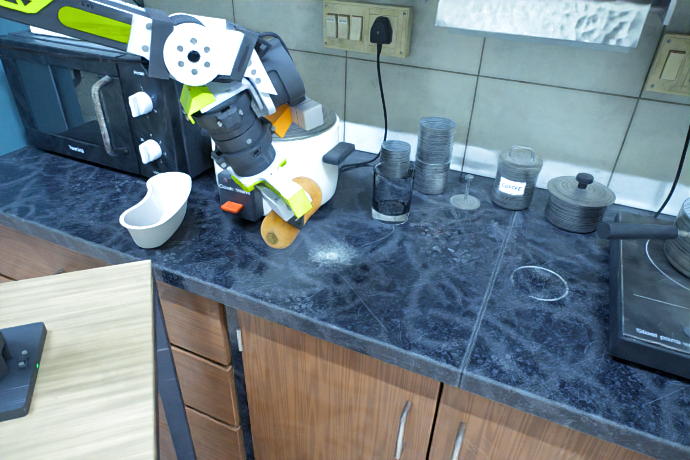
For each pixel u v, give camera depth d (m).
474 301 0.759
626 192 1.011
